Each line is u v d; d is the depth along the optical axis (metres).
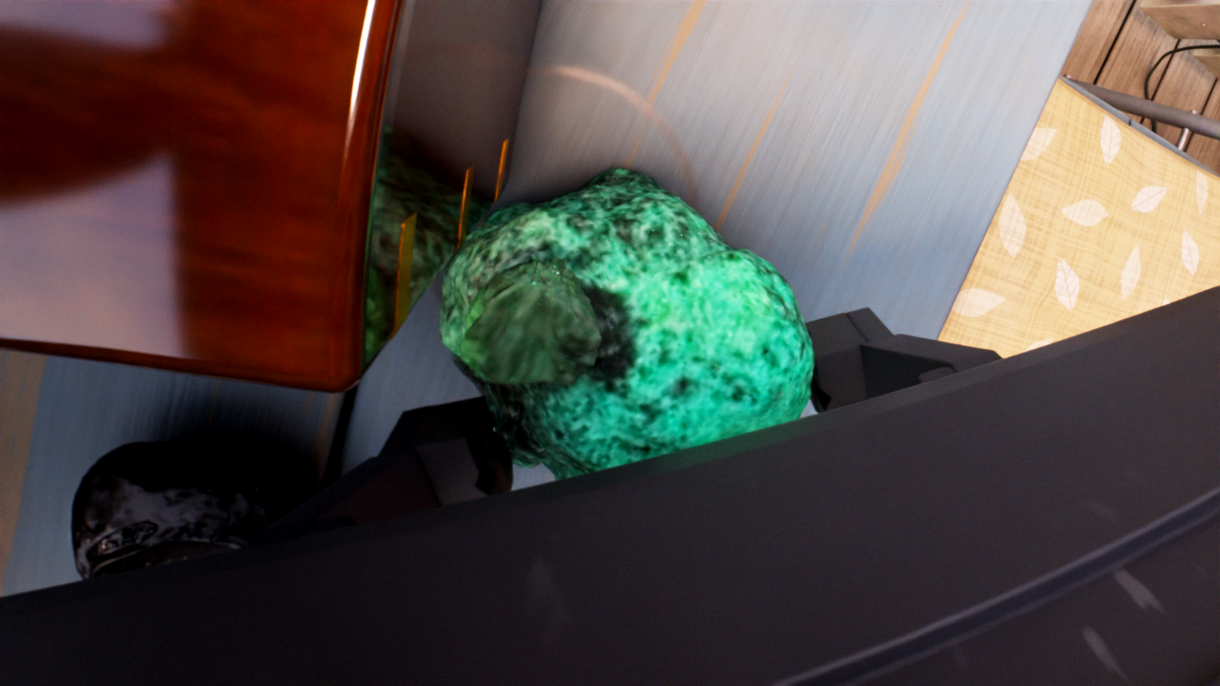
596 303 0.082
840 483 0.065
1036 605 0.053
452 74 0.066
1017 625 0.051
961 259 0.197
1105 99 0.676
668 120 0.149
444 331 0.083
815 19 0.164
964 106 0.190
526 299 0.068
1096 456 0.069
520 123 0.131
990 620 0.051
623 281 0.087
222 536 0.084
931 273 0.193
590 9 0.135
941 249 0.193
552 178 0.137
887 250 0.185
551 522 0.057
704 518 0.060
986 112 0.194
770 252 0.167
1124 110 0.669
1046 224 0.486
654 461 0.069
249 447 0.104
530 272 0.069
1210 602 0.051
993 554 0.056
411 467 0.079
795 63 0.163
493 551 0.052
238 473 0.092
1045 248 0.489
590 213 0.094
